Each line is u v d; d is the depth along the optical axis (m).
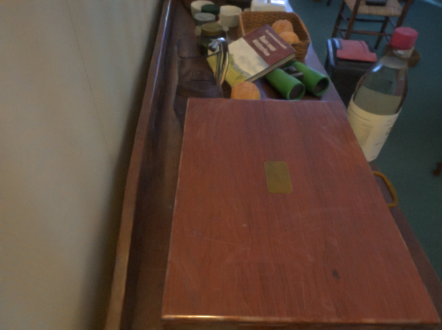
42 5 0.307
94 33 0.457
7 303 0.249
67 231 0.360
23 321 0.270
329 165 0.463
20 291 0.266
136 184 0.510
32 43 0.289
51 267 0.321
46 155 0.313
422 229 1.712
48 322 0.314
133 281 0.467
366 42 2.136
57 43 0.339
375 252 0.365
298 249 0.365
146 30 0.892
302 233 0.380
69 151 0.367
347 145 0.495
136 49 0.752
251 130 0.514
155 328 0.451
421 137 2.259
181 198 0.412
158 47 0.833
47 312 0.312
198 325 0.319
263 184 0.433
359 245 0.371
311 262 0.354
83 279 0.407
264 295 0.327
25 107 0.276
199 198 0.413
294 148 0.486
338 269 0.349
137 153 0.555
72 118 0.376
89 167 0.432
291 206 0.408
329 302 0.324
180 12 1.276
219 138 0.498
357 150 0.487
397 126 2.340
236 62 0.900
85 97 0.419
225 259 0.354
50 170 0.321
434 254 1.609
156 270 0.511
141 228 0.532
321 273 0.346
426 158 2.107
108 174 0.519
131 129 0.692
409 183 1.945
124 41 0.635
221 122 0.526
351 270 0.349
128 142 0.662
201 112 0.544
